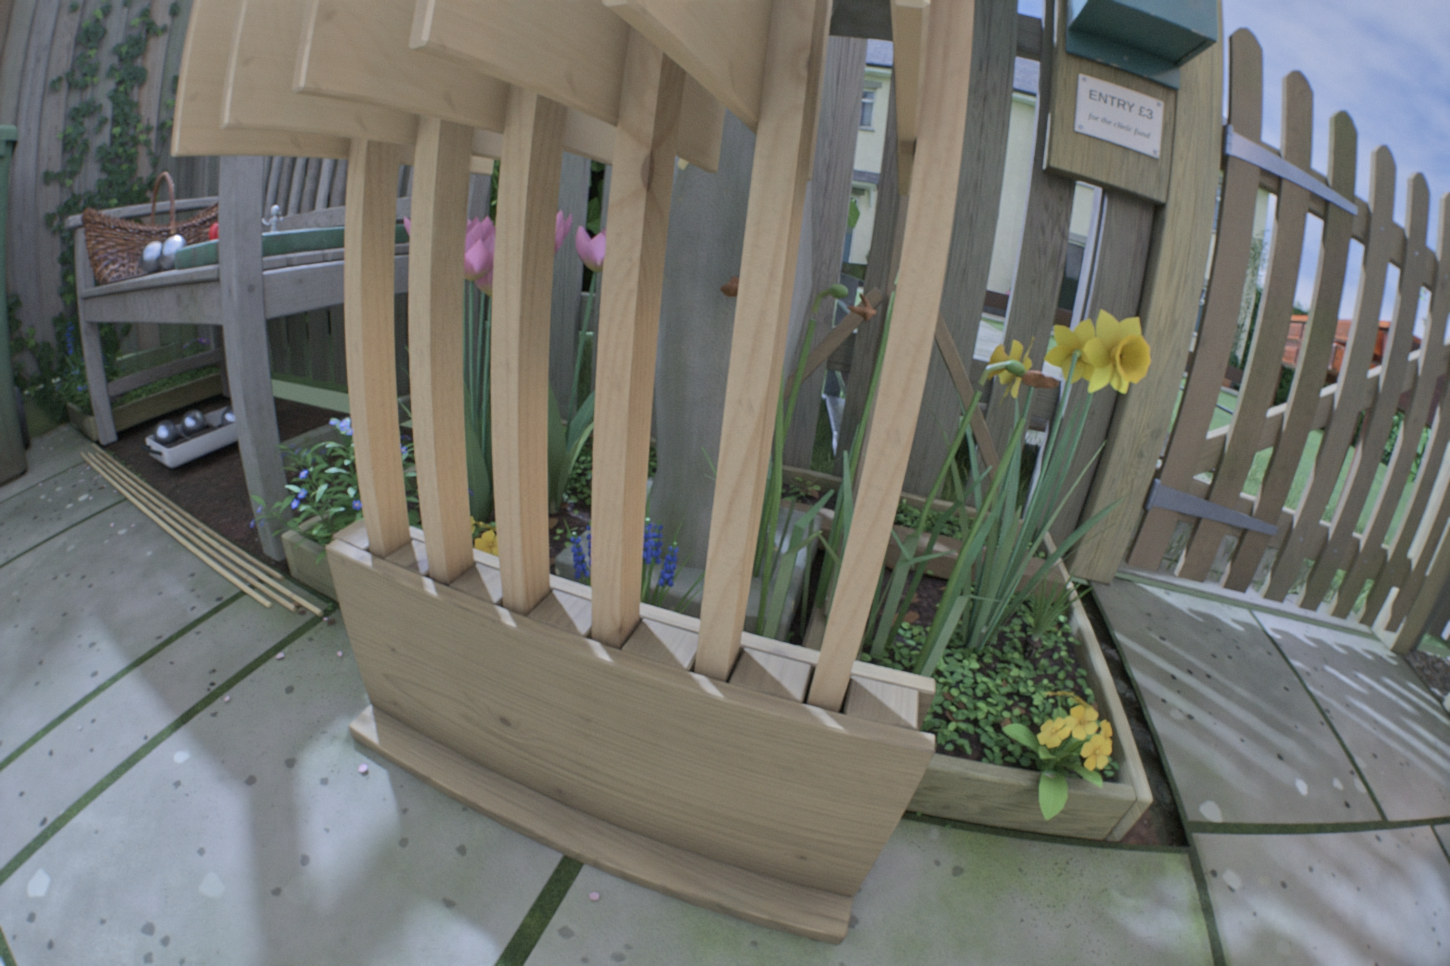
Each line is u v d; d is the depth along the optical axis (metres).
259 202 0.502
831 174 0.832
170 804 0.307
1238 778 0.457
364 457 0.374
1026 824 0.432
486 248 0.551
